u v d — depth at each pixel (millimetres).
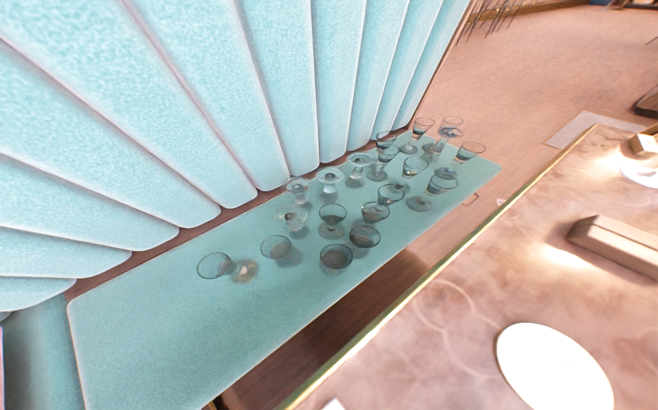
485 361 200
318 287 491
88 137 277
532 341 206
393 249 552
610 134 428
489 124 1668
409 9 435
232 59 303
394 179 713
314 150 620
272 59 340
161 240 533
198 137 369
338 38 376
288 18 304
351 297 865
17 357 418
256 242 571
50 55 209
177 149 363
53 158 272
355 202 653
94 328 448
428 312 228
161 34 247
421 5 431
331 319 815
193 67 286
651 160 375
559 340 206
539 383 186
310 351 752
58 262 403
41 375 399
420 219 606
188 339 431
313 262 530
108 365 407
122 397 376
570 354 199
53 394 383
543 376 189
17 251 341
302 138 542
